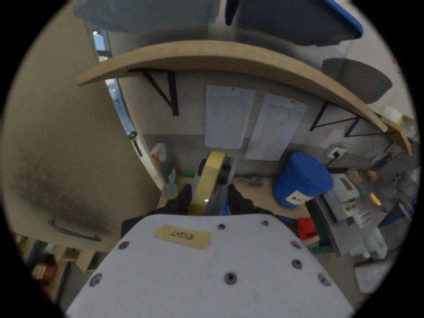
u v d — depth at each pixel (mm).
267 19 103
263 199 492
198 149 471
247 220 53
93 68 77
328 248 273
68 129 136
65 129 128
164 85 275
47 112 79
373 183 453
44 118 75
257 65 103
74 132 153
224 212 441
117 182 324
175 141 440
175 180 536
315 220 443
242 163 532
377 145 323
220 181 136
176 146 461
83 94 150
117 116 284
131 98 294
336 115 280
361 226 224
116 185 319
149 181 548
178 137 425
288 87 255
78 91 134
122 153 339
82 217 175
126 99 296
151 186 572
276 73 125
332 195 357
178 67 175
